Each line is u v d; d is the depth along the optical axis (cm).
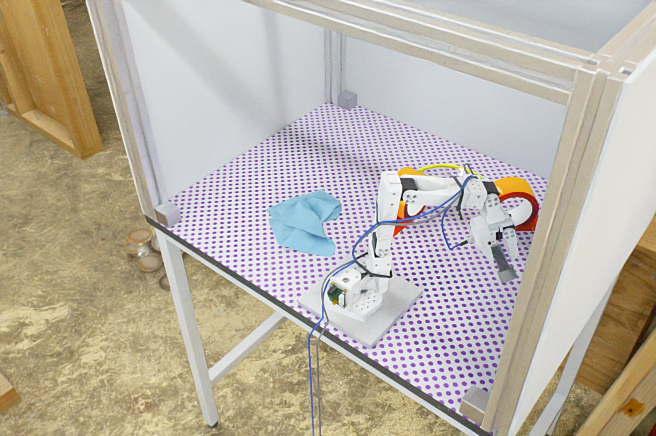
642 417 151.0
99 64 372.7
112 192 274.6
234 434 183.0
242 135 146.9
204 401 174.7
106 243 248.6
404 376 99.7
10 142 307.0
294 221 126.6
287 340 209.6
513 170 143.0
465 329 107.0
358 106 166.3
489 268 118.4
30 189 277.0
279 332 212.2
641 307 165.9
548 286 69.8
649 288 161.3
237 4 128.7
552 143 134.6
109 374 199.8
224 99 137.1
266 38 139.8
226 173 143.3
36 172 287.0
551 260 67.6
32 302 224.5
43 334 213.0
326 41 156.6
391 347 104.2
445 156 147.6
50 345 209.3
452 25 62.1
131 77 110.8
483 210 99.8
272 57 144.0
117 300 224.8
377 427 184.3
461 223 128.7
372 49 153.5
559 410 164.9
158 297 225.7
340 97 164.0
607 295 140.7
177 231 127.7
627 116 57.4
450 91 144.9
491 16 128.5
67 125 284.4
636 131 65.1
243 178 141.7
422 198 95.1
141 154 119.6
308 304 110.0
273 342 209.1
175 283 143.5
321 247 123.3
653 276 158.7
